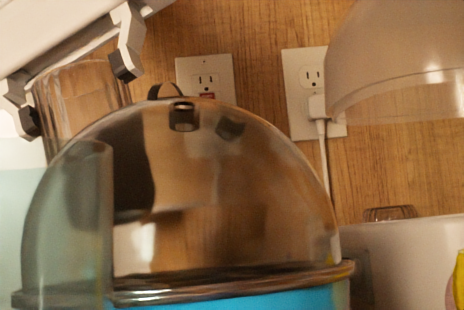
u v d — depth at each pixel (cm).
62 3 56.3
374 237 63.7
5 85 57.1
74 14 55.4
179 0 101.4
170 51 100.6
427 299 59.1
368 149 100.5
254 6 101.7
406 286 60.3
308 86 100.3
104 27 57.3
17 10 58.4
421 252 59.4
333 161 100.1
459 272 44.1
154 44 100.7
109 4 54.6
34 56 56.3
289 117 100.0
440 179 100.5
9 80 57.6
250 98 100.5
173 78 100.3
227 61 100.3
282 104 100.6
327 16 102.0
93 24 56.7
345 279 37.5
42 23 56.4
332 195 99.7
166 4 56.2
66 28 55.4
